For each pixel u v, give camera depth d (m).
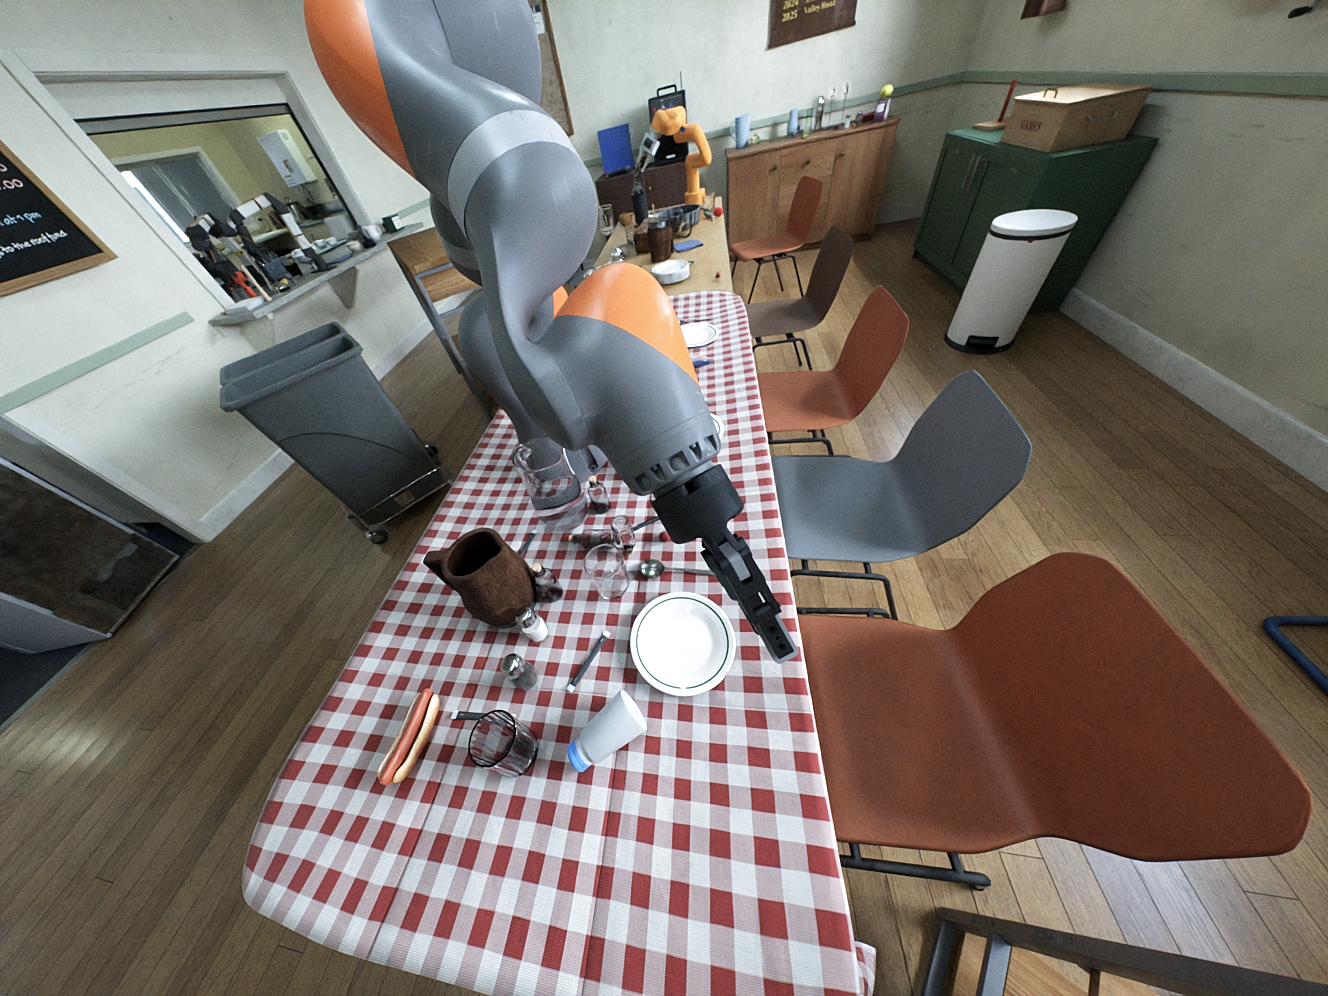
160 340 2.124
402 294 3.796
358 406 1.649
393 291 3.689
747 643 0.623
